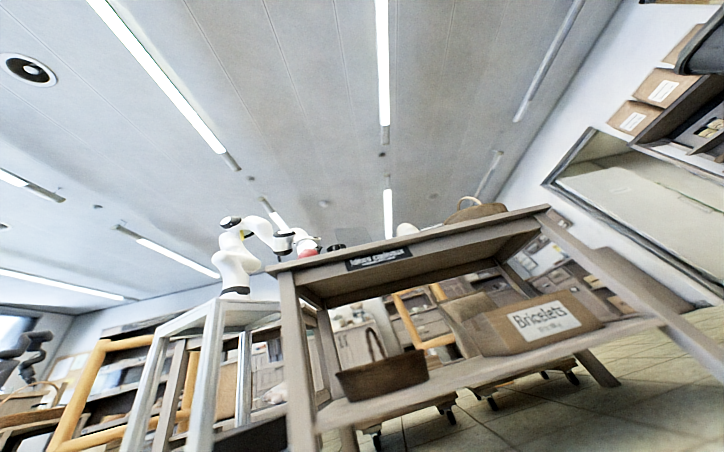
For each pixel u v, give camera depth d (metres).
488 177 3.263
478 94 2.270
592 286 2.614
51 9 1.212
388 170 2.867
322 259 0.819
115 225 2.395
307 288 1.008
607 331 0.645
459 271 1.281
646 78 1.775
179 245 3.103
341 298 1.215
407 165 2.875
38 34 1.273
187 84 1.628
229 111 1.845
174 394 1.369
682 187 3.243
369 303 3.836
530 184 3.345
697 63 0.873
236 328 1.149
